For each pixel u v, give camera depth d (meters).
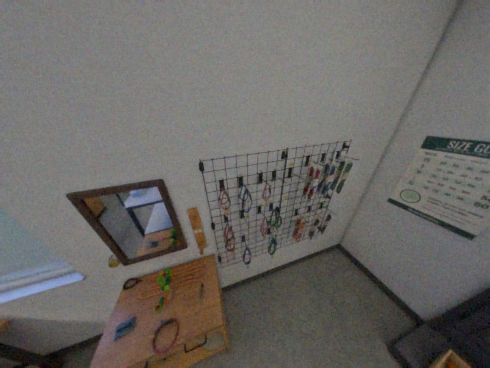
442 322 1.116
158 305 0.773
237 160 0.890
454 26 0.884
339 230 1.828
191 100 0.665
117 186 0.725
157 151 0.723
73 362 1.200
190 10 0.531
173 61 0.583
